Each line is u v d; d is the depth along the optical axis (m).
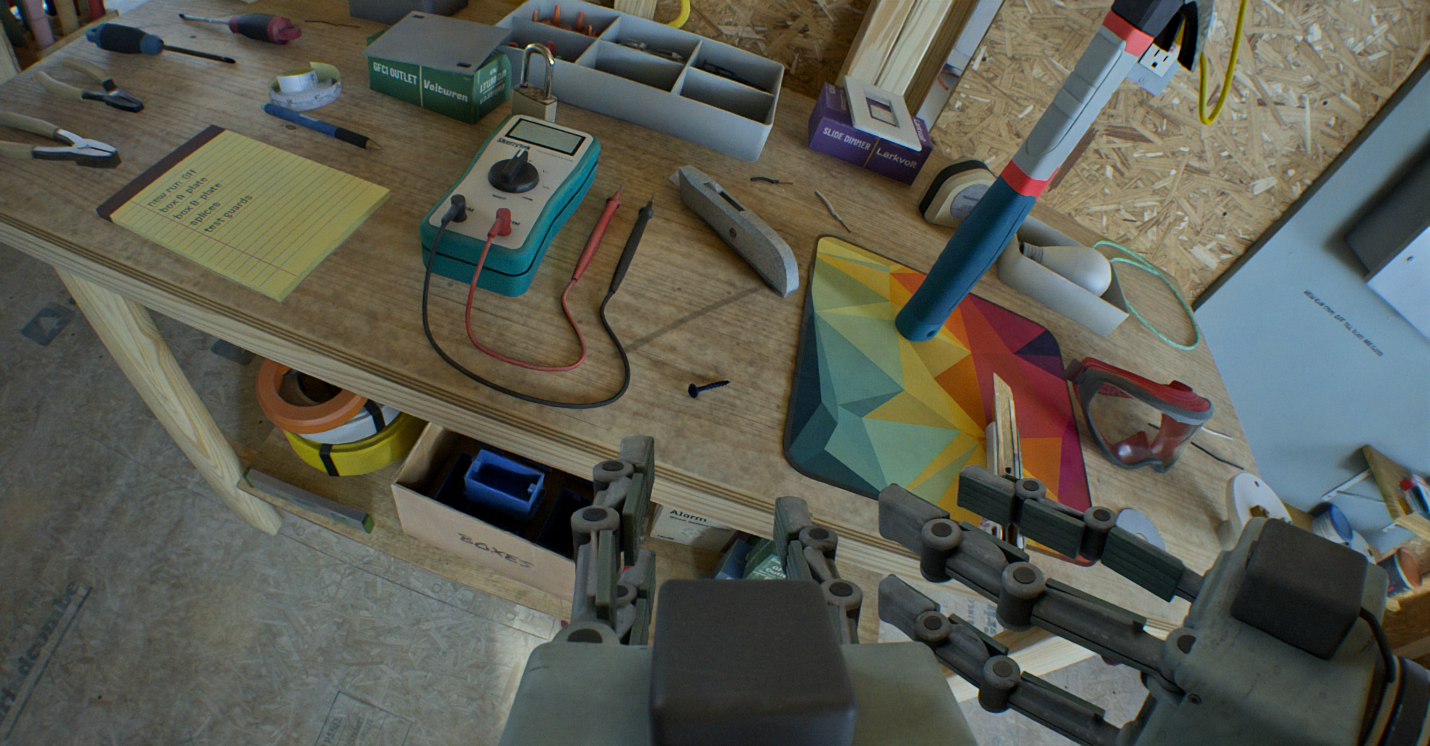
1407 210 0.513
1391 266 0.530
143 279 0.337
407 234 0.410
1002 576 0.193
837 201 0.583
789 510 0.245
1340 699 0.116
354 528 0.877
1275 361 0.796
